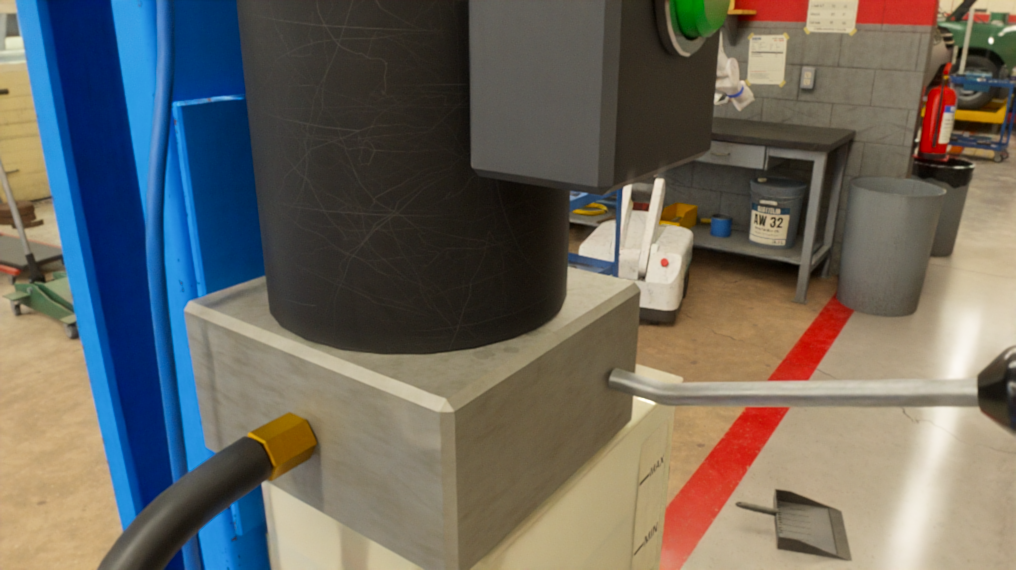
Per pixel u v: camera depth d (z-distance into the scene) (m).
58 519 2.282
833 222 4.309
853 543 2.196
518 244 0.326
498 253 0.320
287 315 0.341
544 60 0.256
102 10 0.462
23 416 2.868
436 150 0.295
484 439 0.307
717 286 4.279
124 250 0.507
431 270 0.311
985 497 2.397
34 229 5.365
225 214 0.394
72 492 2.415
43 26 0.413
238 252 0.405
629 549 0.480
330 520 0.399
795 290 4.220
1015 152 8.570
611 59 0.243
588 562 0.427
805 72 4.217
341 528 0.394
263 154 0.321
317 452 0.342
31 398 3.004
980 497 2.398
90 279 0.465
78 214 0.451
